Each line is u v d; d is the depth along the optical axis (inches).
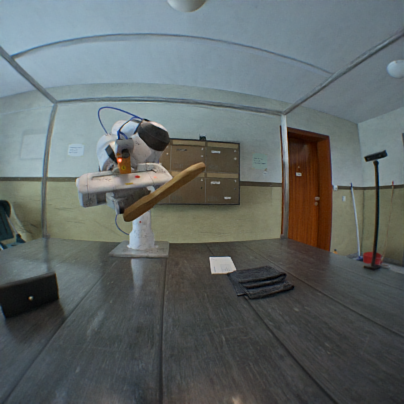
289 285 22.53
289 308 18.17
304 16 40.19
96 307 16.62
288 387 7.89
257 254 40.20
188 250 43.35
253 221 90.77
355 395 5.42
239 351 12.18
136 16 42.01
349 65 29.44
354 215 108.13
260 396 7.51
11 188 63.77
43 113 68.85
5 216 58.08
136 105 80.11
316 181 111.29
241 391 8.10
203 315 17.64
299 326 14.68
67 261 28.24
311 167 110.75
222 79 80.74
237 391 8.12
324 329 13.46
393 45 37.77
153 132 18.88
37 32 34.53
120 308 17.38
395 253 81.98
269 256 38.39
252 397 7.50
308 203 109.17
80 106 73.78
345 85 72.43
